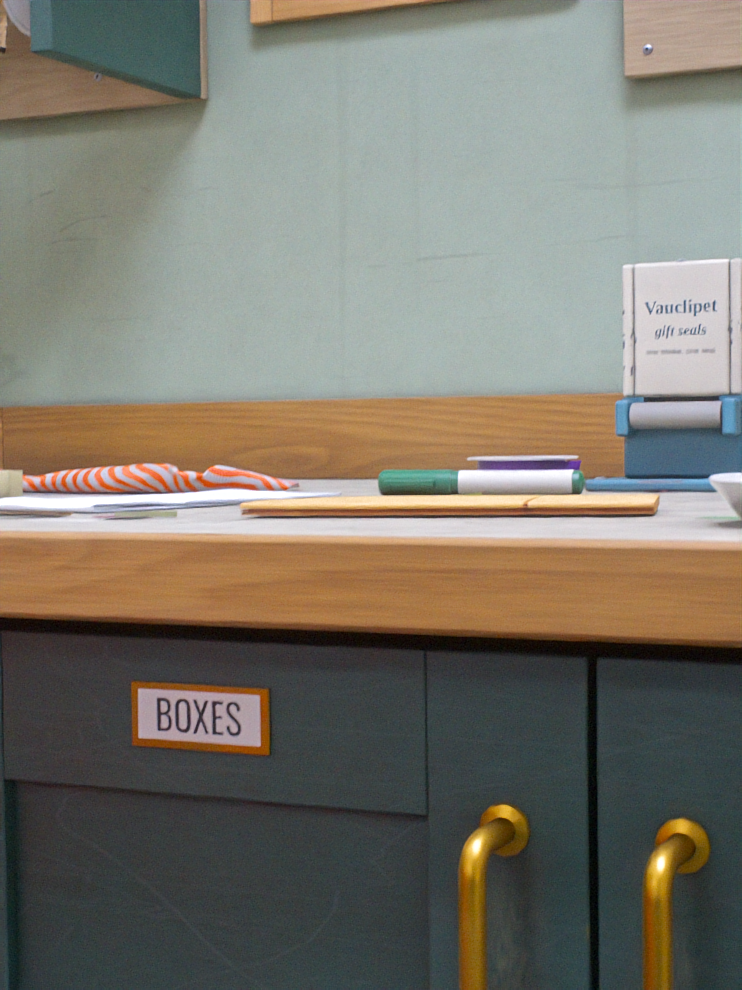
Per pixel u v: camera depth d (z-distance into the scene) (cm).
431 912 73.6
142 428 162.4
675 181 141.1
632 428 116.5
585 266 144.6
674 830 68.6
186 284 160.9
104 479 124.2
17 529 80.6
